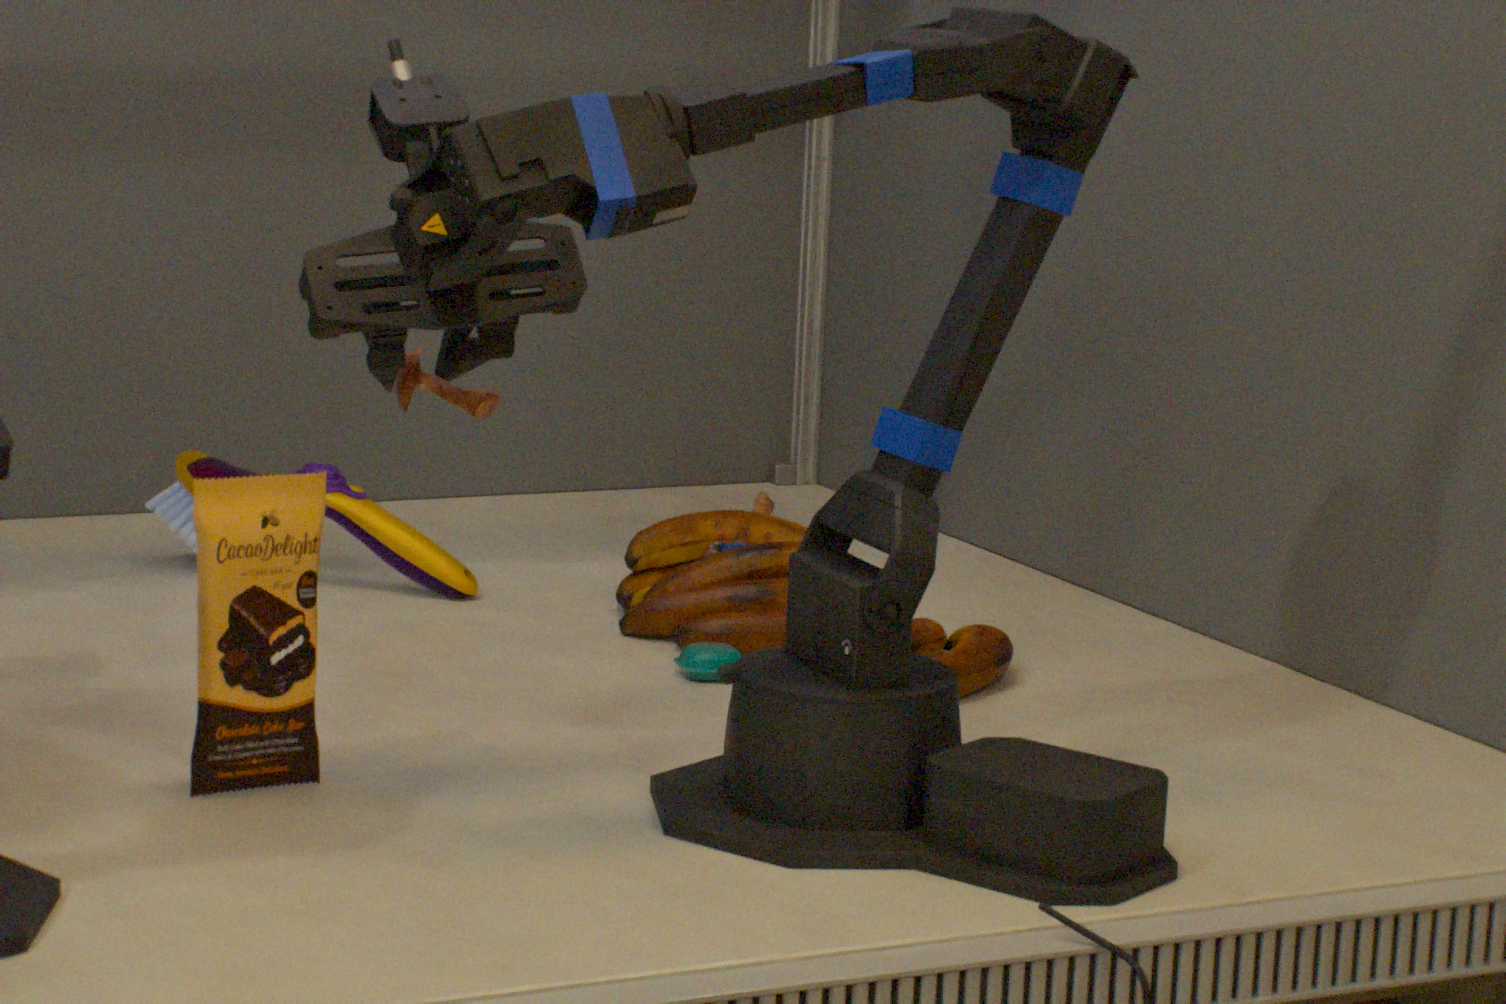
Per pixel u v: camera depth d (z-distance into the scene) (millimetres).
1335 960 1674
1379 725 2043
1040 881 1657
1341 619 2132
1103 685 2115
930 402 1758
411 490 2636
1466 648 2019
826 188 2732
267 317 2553
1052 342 2434
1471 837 1804
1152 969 1622
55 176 2456
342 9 2532
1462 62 1995
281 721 1782
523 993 1495
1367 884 1710
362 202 2570
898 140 2629
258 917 1577
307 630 1779
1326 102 2119
